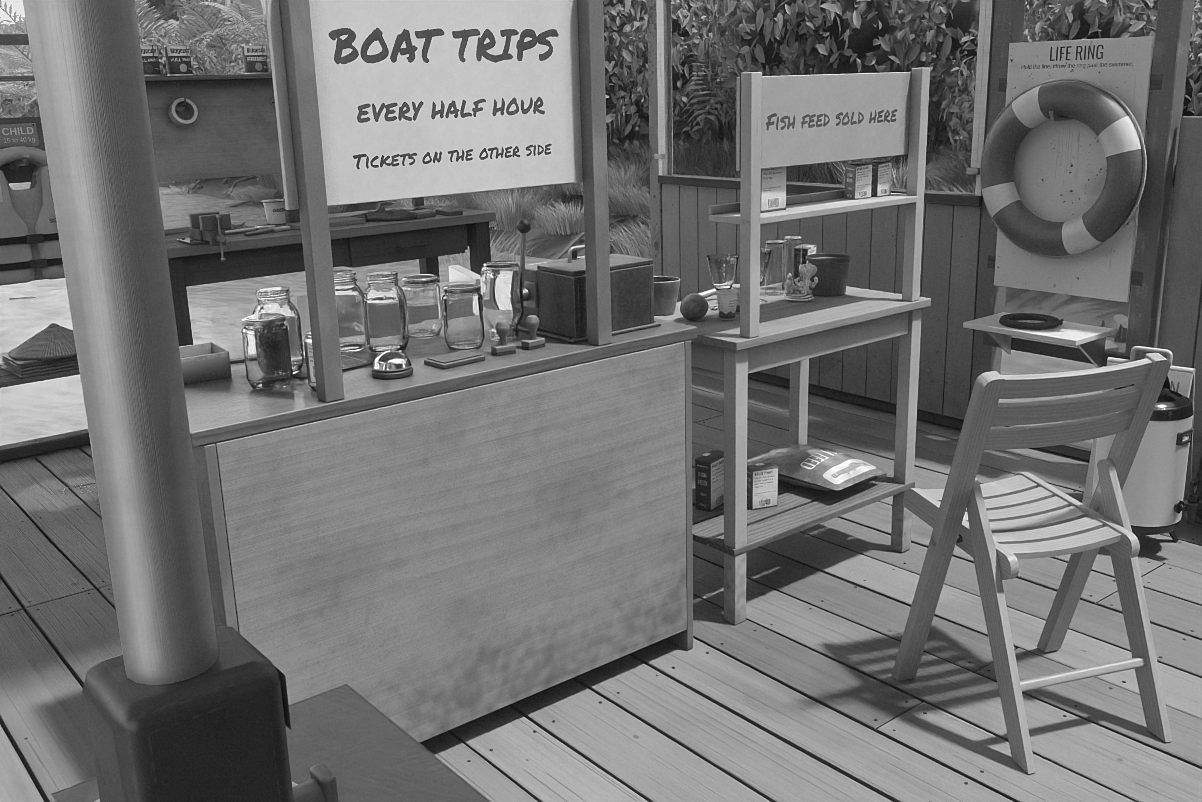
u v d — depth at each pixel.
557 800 2.339
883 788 2.347
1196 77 9.535
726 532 3.013
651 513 2.753
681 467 2.788
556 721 2.630
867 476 3.360
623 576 2.734
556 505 2.560
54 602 3.321
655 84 5.613
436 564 2.384
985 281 4.395
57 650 3.045
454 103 2.255
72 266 0.476
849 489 3.406
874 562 3.431
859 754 2.466
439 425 2.323
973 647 2.911
